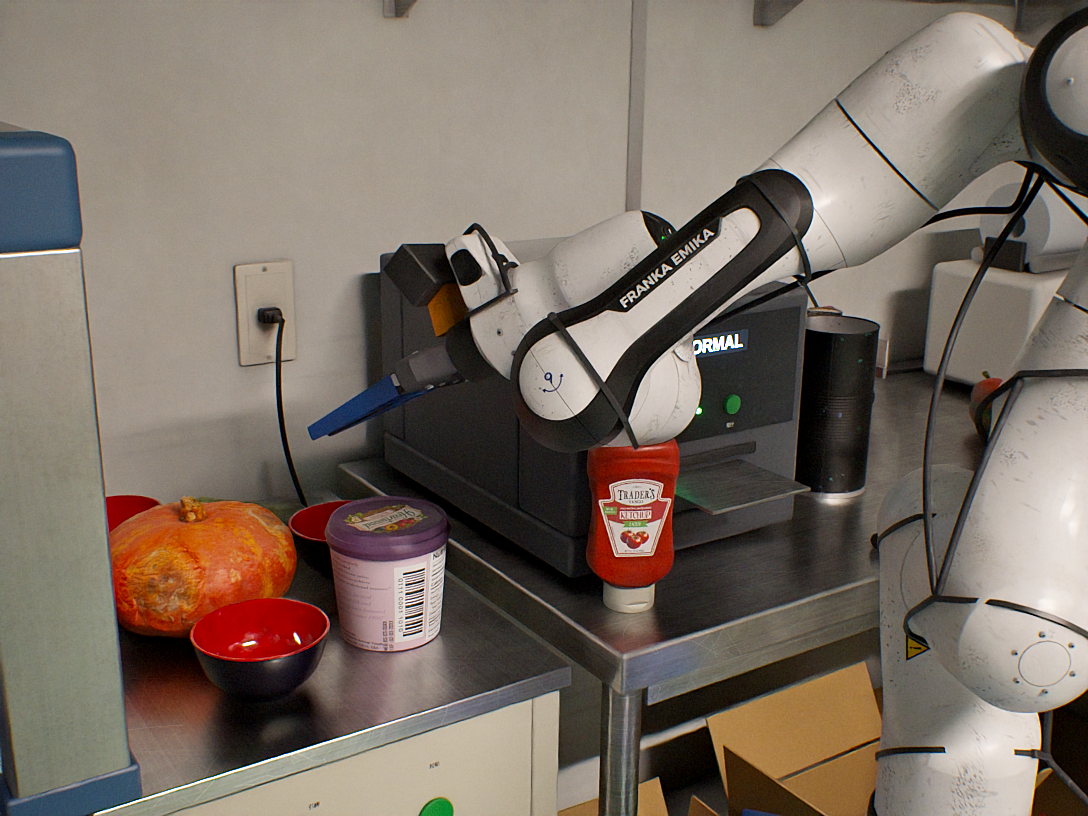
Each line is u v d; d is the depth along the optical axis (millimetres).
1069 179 775
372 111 1483
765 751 1801
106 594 854
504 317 1000
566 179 1659
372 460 1577
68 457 816
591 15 1617
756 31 1775
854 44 1886
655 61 1691
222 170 1401
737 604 1189
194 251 1407
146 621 1103
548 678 1098
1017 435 808
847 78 1895
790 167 855
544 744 1128
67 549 831
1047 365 805
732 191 854
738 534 1357
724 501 1179
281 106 1420
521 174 1619
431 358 1039
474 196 1588
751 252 840
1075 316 797
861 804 1924
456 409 1360
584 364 868
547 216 1657
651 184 1740
